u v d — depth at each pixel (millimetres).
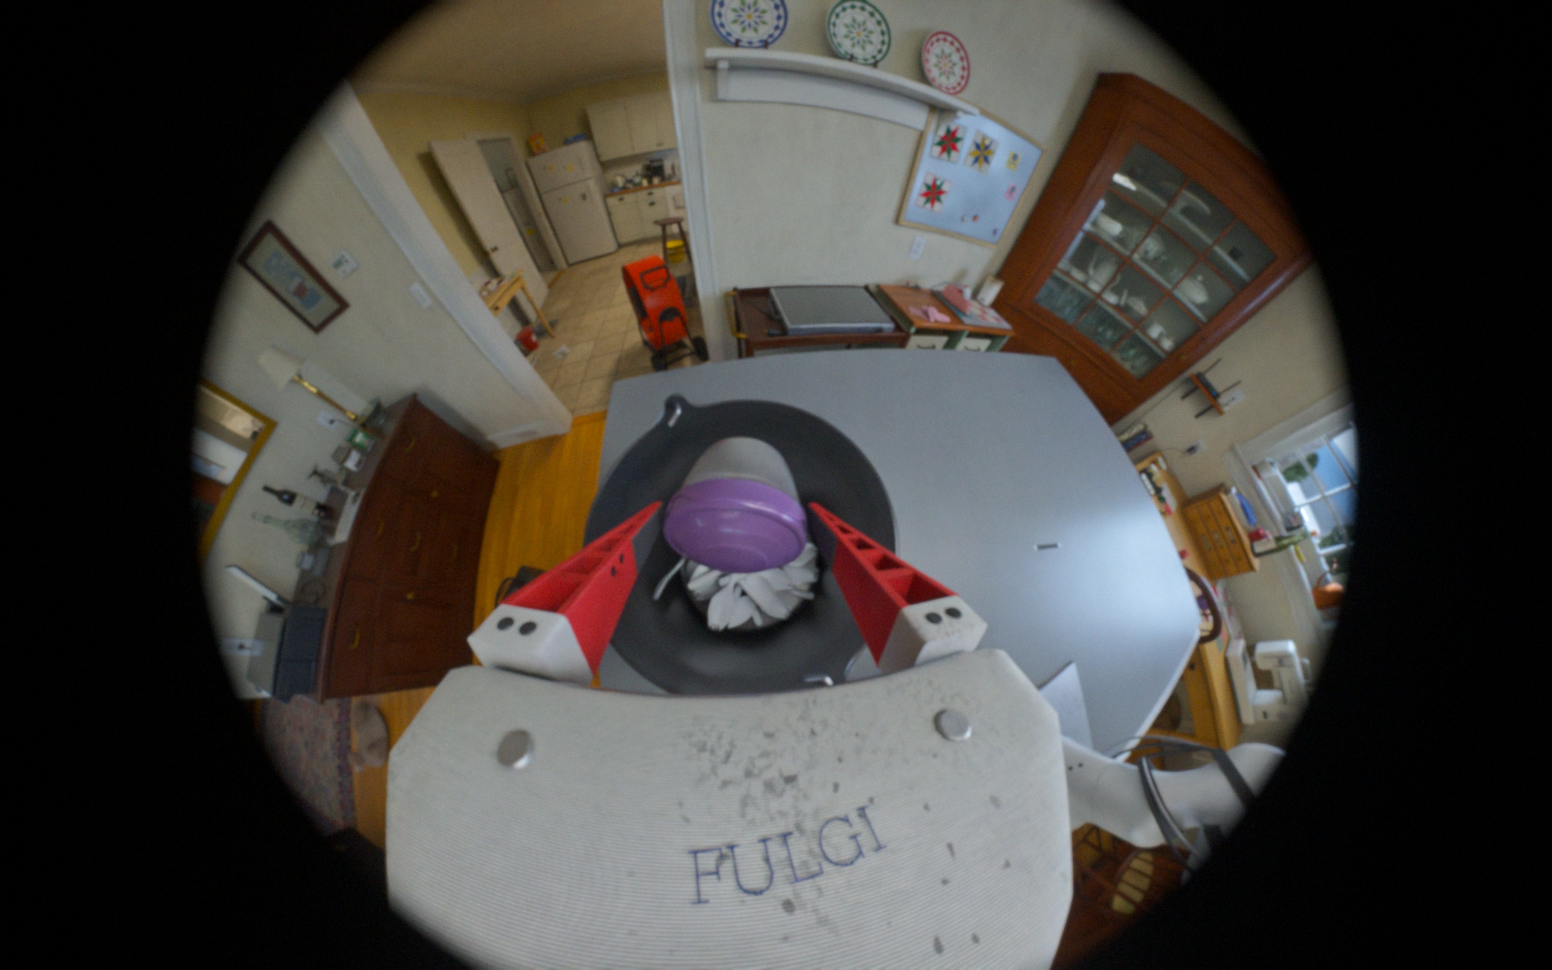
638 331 2134
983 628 52
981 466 566
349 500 479
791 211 815
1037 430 641
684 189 664
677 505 120
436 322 675
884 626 66
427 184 717
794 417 335
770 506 116
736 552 123
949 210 805
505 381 1103
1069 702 293
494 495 1344
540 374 1884
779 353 1496
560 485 1411
